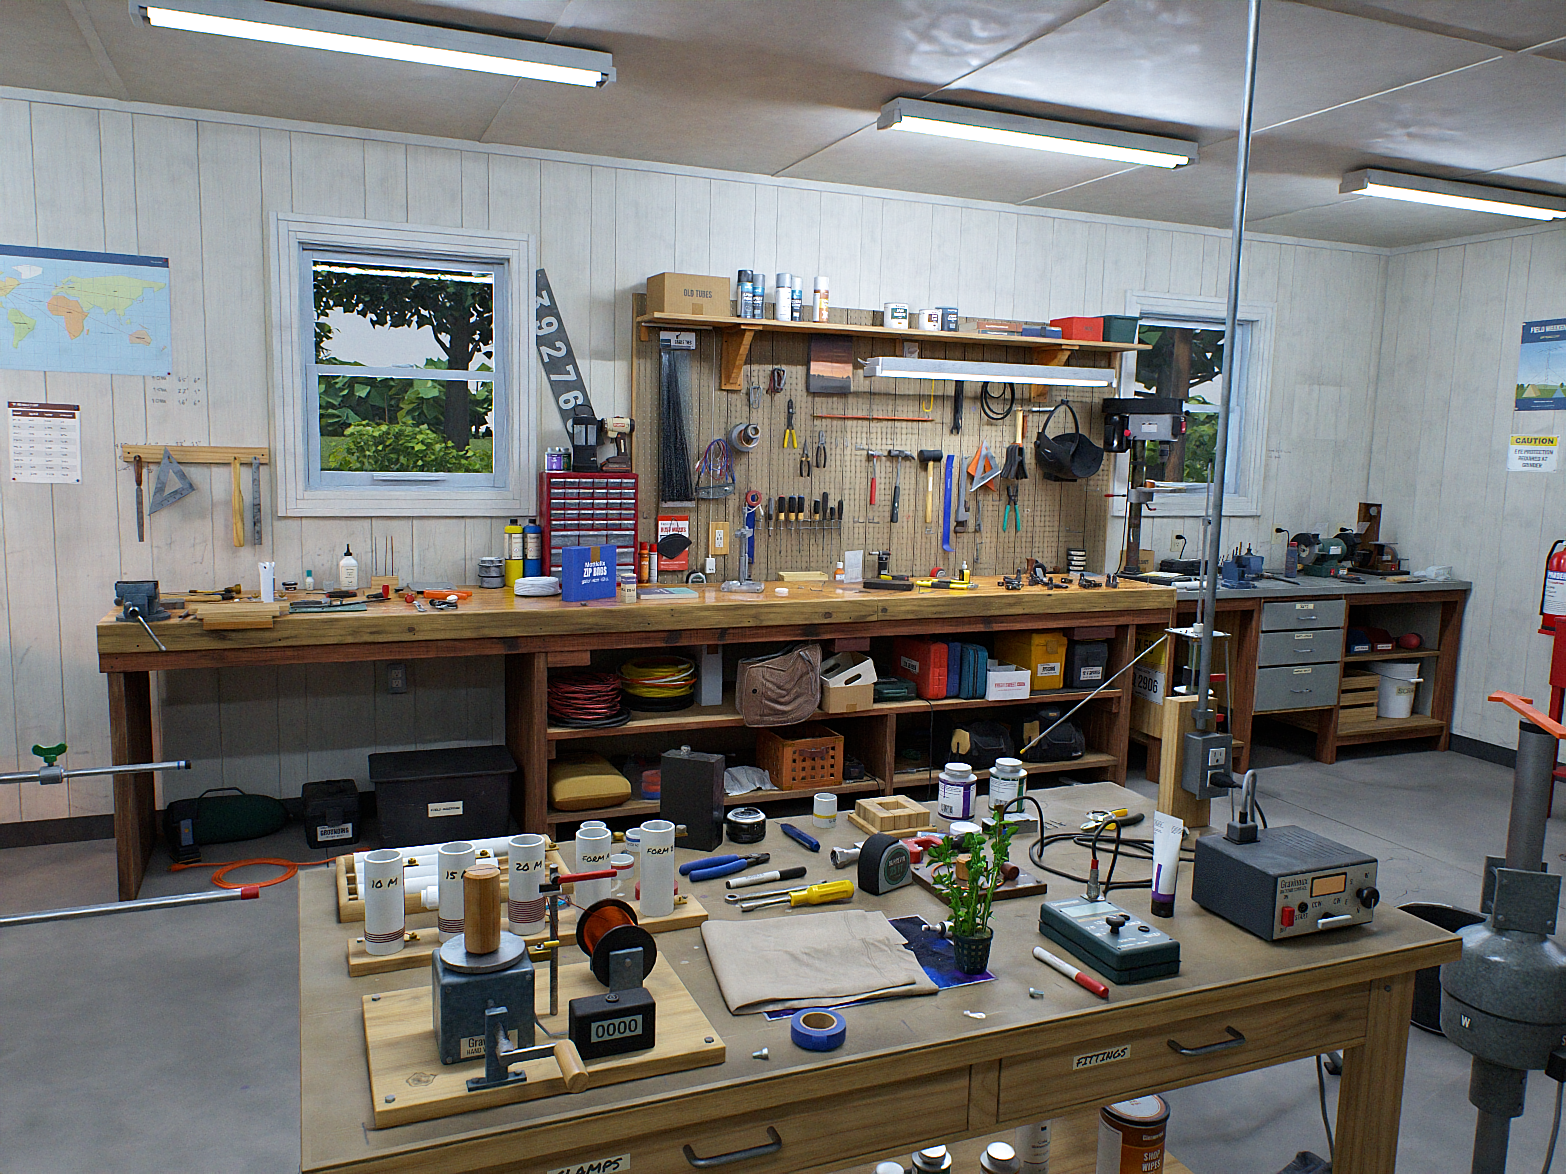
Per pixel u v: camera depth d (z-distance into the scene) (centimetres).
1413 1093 284.1
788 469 515.5
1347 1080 172.6
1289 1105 277.5
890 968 151.6
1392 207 528.6
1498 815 503.6
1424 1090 285.6
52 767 129.1
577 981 143.7
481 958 125.6
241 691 444.2
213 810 426.0
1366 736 586.0
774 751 469.3
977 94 371.8
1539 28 301.5
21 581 411.9
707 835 194.4
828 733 479.8
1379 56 326.1
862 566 535.9
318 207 432.5
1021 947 161.2
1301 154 437.3
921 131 385.1
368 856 150.8
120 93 393.8
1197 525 611.0
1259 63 334.7
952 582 500.8
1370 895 166.6
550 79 338.2
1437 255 610.4
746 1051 132.2
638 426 487.7
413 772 424.5
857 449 524.9
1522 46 315.2
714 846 195.7
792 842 200.4
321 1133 114.9
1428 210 533.1
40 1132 254.6
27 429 406.5
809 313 509.6
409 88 381.4
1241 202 196.9
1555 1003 183.0
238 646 374.8
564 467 472.0
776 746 467.1
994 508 558.9
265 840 435.5
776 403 509.2
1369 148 426.1
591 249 472.6
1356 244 625.1
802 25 313.3
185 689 436.7
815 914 165.9
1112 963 151.2
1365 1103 171.0
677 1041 130.2
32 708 418.4
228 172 419.8
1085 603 501.2
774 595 463.2
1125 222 567.0
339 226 434.8
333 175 433.0
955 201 530.4
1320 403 632.4
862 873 179.1
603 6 303.0
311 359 447.3
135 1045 290.9
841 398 520.8
